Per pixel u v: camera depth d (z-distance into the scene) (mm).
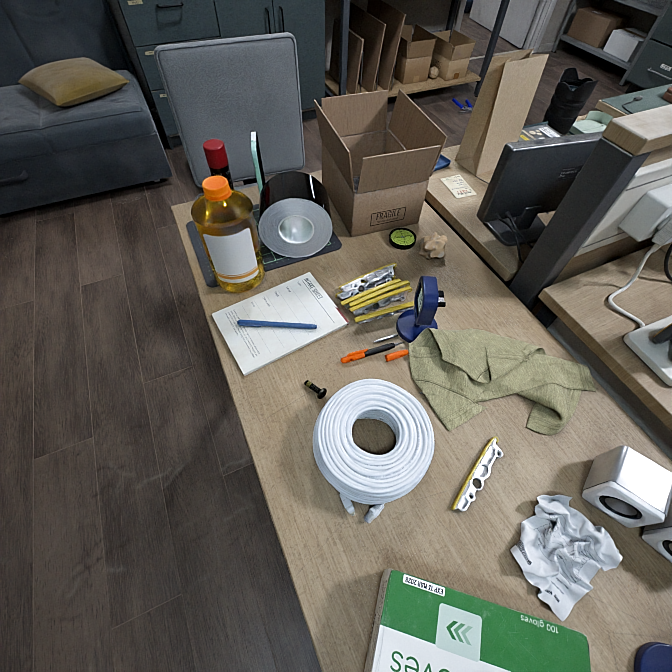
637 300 673
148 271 1741
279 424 562
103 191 2000
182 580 1050
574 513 490
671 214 571
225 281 682
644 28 3154
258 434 552
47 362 1447
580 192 557
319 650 411
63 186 1898
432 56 2763
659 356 584
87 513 1143
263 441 546
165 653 958
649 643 417
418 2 2752
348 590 444
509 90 810
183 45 1035
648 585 453
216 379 1422
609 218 585
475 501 505
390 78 2533
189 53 1047
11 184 1792
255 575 1062
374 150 899
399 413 519
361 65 2402
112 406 1348
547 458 542
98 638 971
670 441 587
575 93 945
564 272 715
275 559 1086
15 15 1814
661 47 2673
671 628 429
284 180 680
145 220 1953
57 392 1374
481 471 524
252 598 1030
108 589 1033
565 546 473
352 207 750
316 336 649
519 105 854
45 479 1197
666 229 577
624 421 578
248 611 1013
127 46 2245
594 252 702
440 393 595
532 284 704
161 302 1635
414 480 471
